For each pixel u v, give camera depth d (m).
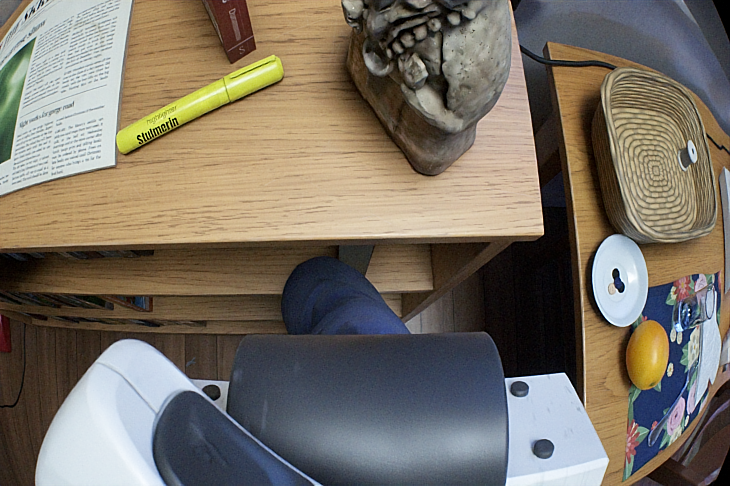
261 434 0.113
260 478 0.073
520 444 0.125
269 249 0.601
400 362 0.122
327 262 0.502
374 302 0.357
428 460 0.111
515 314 1.261
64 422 0.061
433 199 0.325
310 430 0.113
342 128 0.332
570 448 0.120
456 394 0.116
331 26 0.346
